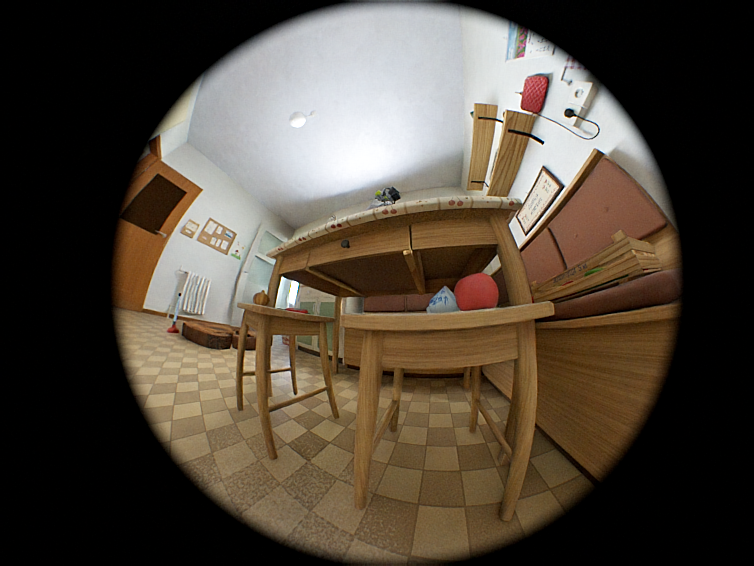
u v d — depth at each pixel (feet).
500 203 0.824
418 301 4.280
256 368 0.575
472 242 1.006
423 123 2.890
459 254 1.751
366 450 0.334
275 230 6.693
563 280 0.619
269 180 4.192
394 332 0.575
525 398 0.293
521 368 0.369
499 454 0.366
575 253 0.793
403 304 4.379
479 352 0.463
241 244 4.559
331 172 4.956
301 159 3.808
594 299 0.267
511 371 1.213
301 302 4.595
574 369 0.336
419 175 5.449
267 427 0.384
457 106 1.961
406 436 0.909
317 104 1.681
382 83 1.373
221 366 0.970
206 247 2.452
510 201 0.781
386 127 3.114
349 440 0.774
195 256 1.911
